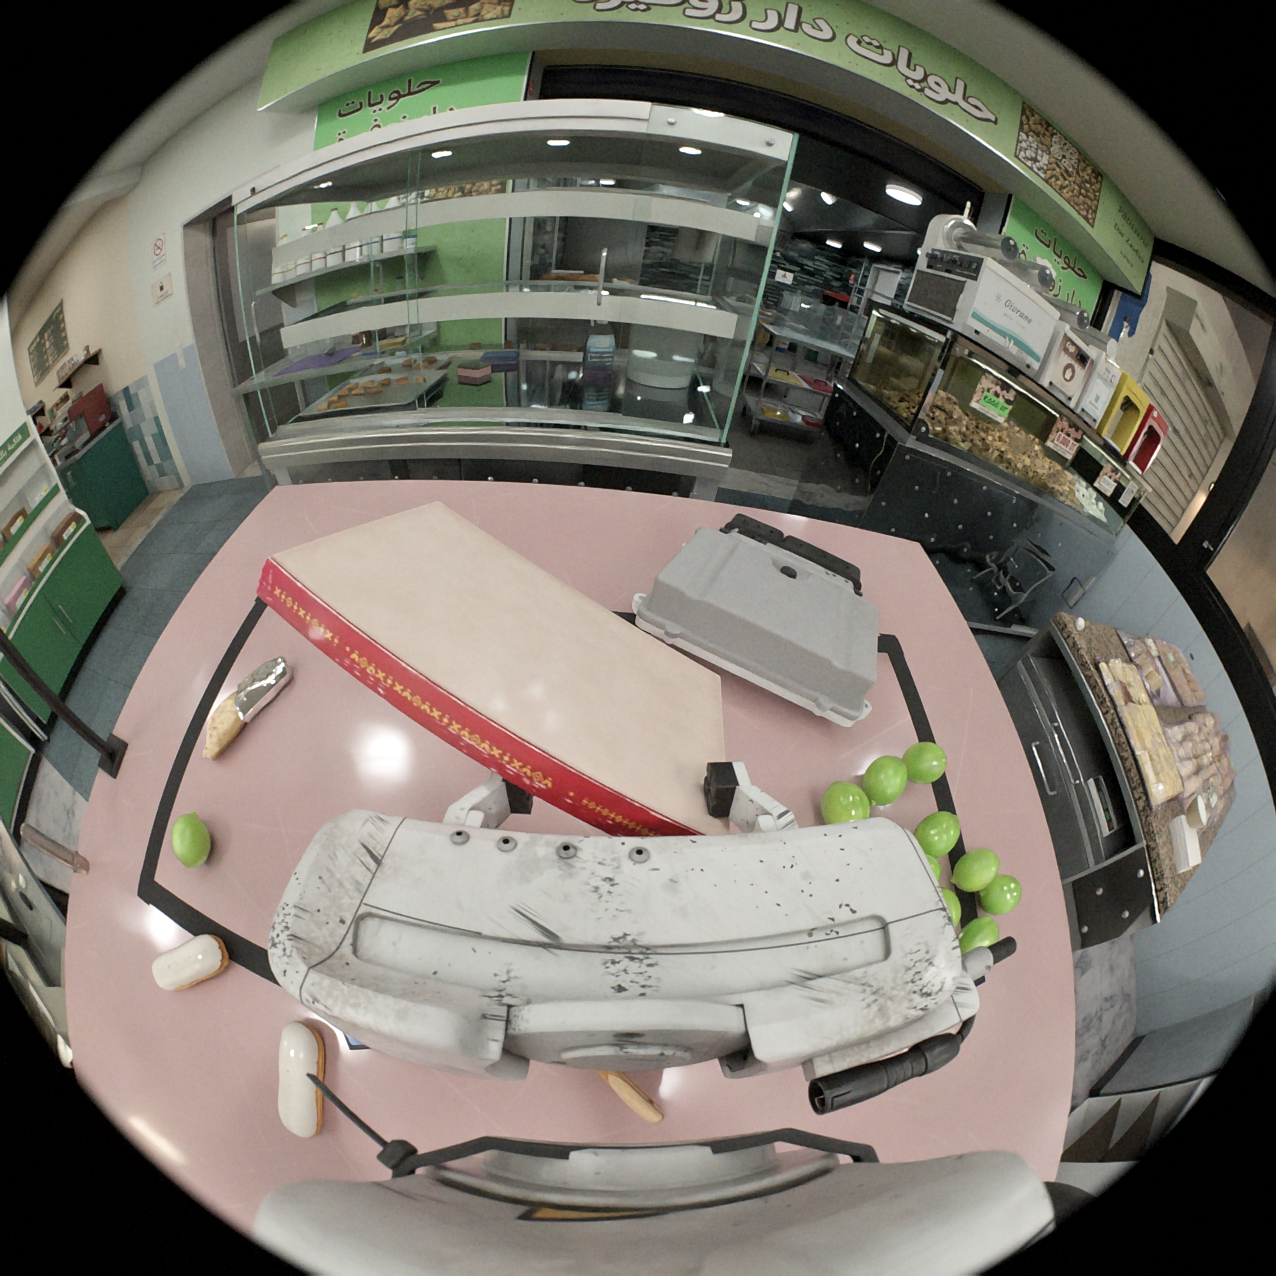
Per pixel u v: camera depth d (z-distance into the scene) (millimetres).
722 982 80
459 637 165
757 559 531
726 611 441
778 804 145
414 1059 63
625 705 195
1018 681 971
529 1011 64
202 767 310
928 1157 121
